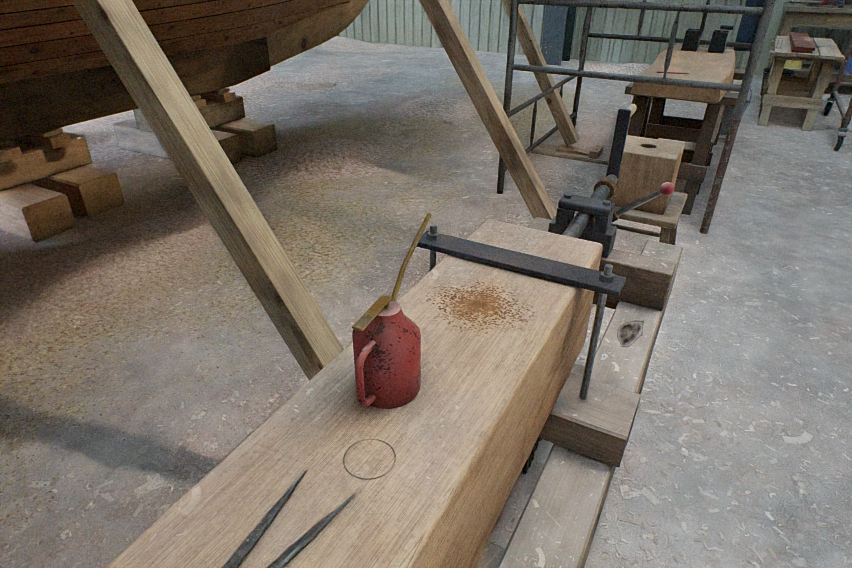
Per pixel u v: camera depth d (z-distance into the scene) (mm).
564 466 916
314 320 1410
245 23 4112
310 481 529
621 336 1226
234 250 1376
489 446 597
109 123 5015
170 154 1348
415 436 579
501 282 851
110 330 2298
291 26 4691
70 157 3344
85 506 1572
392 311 584
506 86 3292
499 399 628
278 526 488
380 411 611
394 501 511
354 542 475
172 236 2965
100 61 3325
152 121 1331
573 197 1333
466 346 712
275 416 603
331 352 1417
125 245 2811
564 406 936
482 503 637
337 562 459
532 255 904
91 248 2763
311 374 1426
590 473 904
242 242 1348
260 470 540
